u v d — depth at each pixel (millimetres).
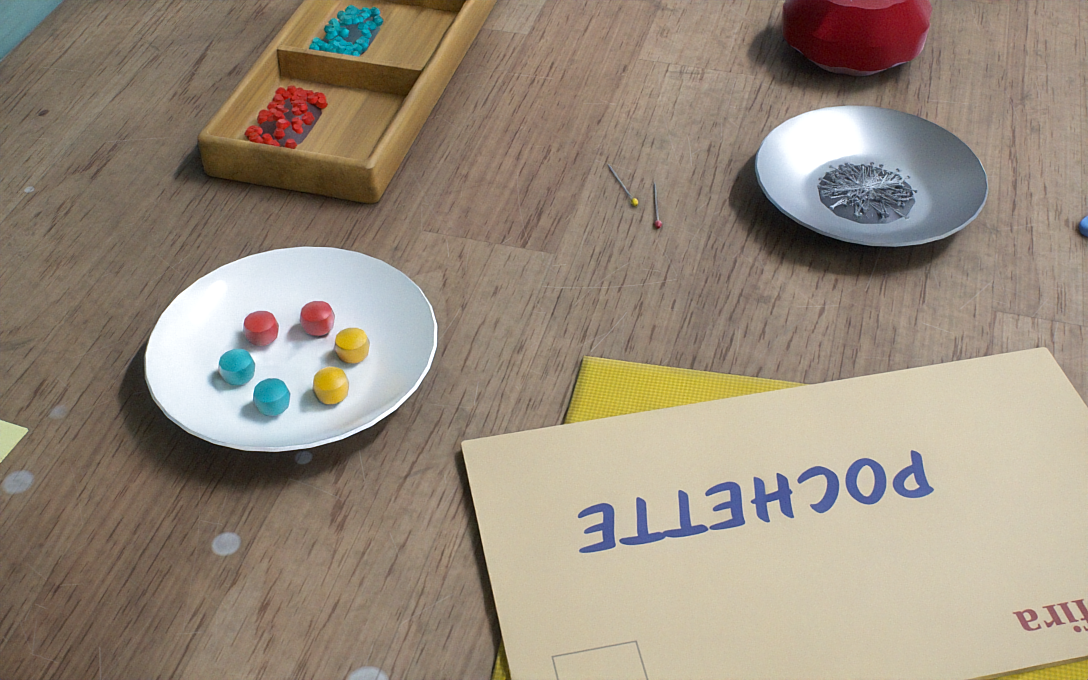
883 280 556
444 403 508
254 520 468
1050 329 534
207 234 581
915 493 468
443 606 442
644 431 490
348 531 464
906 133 611
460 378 517
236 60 680
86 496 476
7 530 466
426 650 430
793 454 482
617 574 445
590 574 445
